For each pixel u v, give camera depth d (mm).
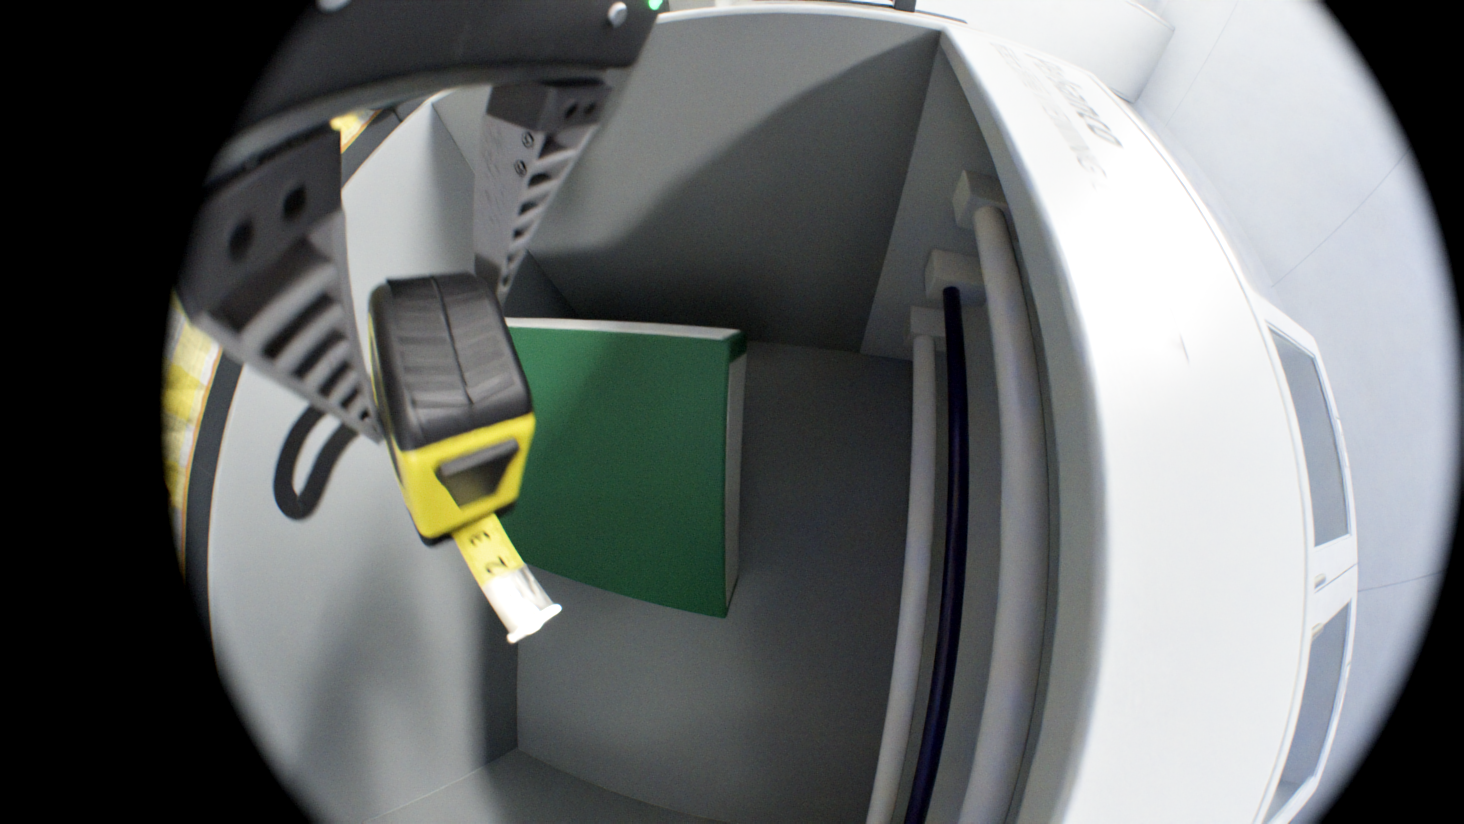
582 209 299
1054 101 103
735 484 297
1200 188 986
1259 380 60
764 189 281
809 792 312
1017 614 139
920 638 289
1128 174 87
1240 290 73
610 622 380
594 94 67
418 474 51
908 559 319
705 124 223
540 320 265
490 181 65
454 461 57
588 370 239
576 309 472
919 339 396
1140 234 74
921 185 259
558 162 76
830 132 225
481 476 66
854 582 413
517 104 53
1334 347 447
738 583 408
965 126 203
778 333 494
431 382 53
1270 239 679
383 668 143
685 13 142
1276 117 430
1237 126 659
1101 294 63
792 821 293
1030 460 162
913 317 397
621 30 53
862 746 338
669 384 239
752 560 419
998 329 196
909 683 273
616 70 173
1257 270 777
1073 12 954
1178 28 699
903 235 312
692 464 256
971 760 190
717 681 364
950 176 245
